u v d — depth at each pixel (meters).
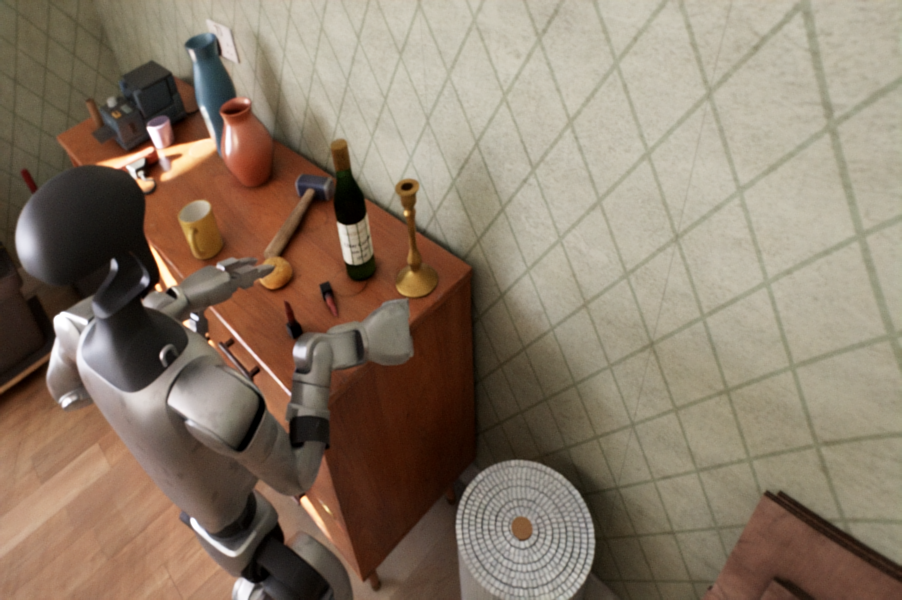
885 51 0.575
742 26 0.638
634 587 1.373
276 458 0.746
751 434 0.894
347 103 1.334
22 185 2.601
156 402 0.674
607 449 1.199
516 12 0.860
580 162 0.902
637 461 1.143
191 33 1.838
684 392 0.962
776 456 0.876
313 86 1.414
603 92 0.812
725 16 0.646
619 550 1.347
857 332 0.702
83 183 0.589
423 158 1.209
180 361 0.691
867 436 0.757
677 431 1.018
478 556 1.156
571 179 0.933
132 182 0.625
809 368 0.768
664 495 1.128
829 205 0.657
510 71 0.923
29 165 2.588
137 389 0.675
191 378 0.676
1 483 2.100
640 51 0.741
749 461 0.922
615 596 1.448
